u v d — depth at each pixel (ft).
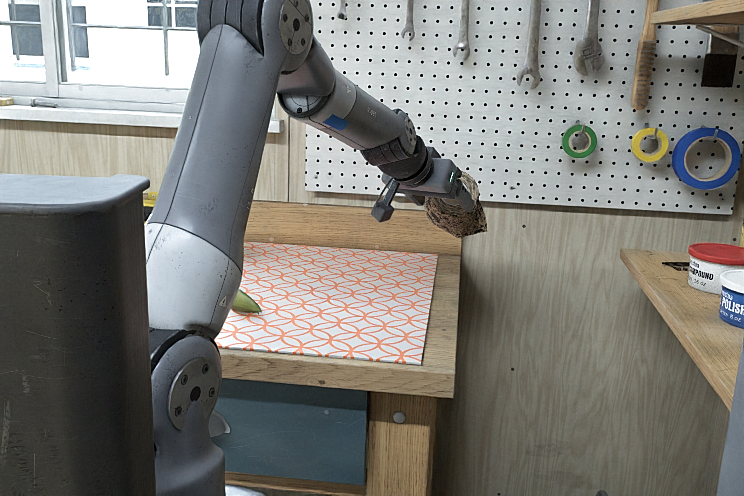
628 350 5.163
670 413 5.238
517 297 5.174
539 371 5.289
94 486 1.381
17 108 5.179
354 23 4.779
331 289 4.275
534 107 4.761
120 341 1.365
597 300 5.104
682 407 5.215
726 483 1.376
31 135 5.353
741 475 1.310
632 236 4.962
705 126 4.653
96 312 1.307
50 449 1.346
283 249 5.068
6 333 1.290
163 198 2.288
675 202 4.793
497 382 5.353
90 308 1.299
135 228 1.415
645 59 4.475
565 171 4.836
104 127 5.264
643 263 4.211
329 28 4.807
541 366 5.278
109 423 1.373
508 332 5.247
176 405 2.120
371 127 3.096
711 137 4.493
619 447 5.354
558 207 4.979
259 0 2.298
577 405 5.316
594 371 5.235
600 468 5.414
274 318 3.797
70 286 1.273
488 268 5.149
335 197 5.167
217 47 2.336
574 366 5.245
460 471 5.572
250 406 3.562
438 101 4.831
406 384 3.303
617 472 5.404
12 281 1.265
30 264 1.257
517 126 4.805
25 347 1.296
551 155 4.822
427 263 4.852
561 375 5.275
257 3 2.296
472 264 5.157
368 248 5.160
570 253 5.046
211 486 2.263
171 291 2.175
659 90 4.636
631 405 5.262
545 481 5.499
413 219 5.065
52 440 1.342
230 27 2.333
